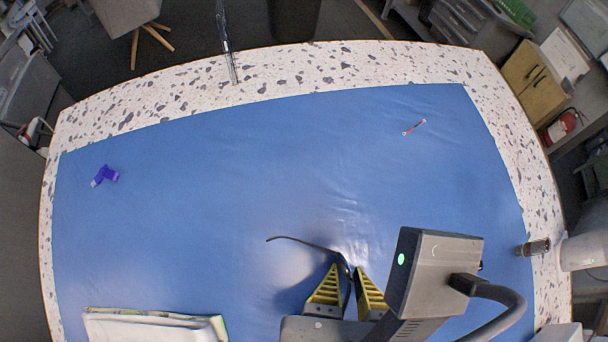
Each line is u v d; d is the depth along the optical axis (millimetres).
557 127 840
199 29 1779
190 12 1929
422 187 319
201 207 296
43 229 249
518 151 362
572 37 486
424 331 82
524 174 339
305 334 146
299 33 1597
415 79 416
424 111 381
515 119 403
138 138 336
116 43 1769
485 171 336
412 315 76
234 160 326
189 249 272
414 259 81
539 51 805
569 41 528
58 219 263
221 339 214
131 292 238
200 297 247
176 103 368
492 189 321
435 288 77
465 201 311
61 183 292
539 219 295
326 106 372
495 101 419
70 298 209
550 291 218
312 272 268
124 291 236
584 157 1516
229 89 382
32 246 317
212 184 310
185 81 390
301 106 370
